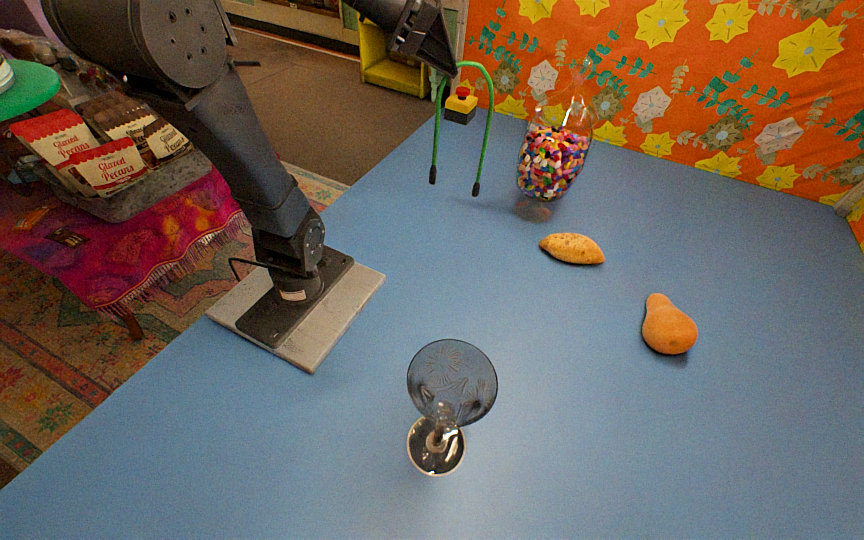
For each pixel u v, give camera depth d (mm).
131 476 394
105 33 220
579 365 523
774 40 719
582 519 397
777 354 560
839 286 671
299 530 373
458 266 637
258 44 3331
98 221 1084
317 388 474
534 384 499
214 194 1304
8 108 970
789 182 859
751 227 774
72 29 226
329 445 429
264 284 562
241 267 1537
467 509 395
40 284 1409
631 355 540
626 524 396
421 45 499
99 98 1176
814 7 669
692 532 396
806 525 408
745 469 443
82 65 1299
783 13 690
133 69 240
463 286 608
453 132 962
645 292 627
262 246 474
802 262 709
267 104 2555
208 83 263
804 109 765
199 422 436
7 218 1066
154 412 440
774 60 737
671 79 832
